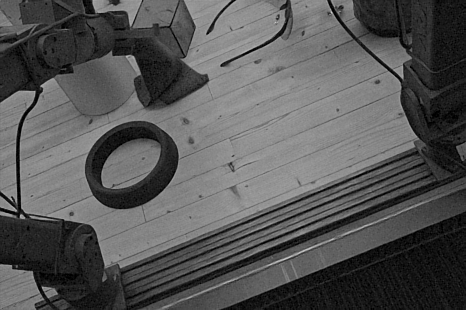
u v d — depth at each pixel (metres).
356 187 0.794
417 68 0.672
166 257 0.817
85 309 0.770
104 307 0.782
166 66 0.955
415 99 0.693
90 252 0.724
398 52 0.930
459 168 0.757
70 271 0.706
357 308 1.502
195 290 0.799
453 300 1.446
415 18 0.607
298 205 0.804
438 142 0.725
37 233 0.653
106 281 0.773
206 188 0.889
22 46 0.611
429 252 1.530
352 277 1.551
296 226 0.787
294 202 0.811
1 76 0.600
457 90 0.681
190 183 0.903
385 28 0.929
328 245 0.784
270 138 0.907
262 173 0.875
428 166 0.777
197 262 0.799
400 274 1.519
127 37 0.804
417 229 0.761
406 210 0.779
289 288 0.787
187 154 0.937
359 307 1.502
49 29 0.641
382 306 1.487
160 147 0.961
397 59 0.923
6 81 0.605
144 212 0.897
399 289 1.498
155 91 0.991
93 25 0.758
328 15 1.012
